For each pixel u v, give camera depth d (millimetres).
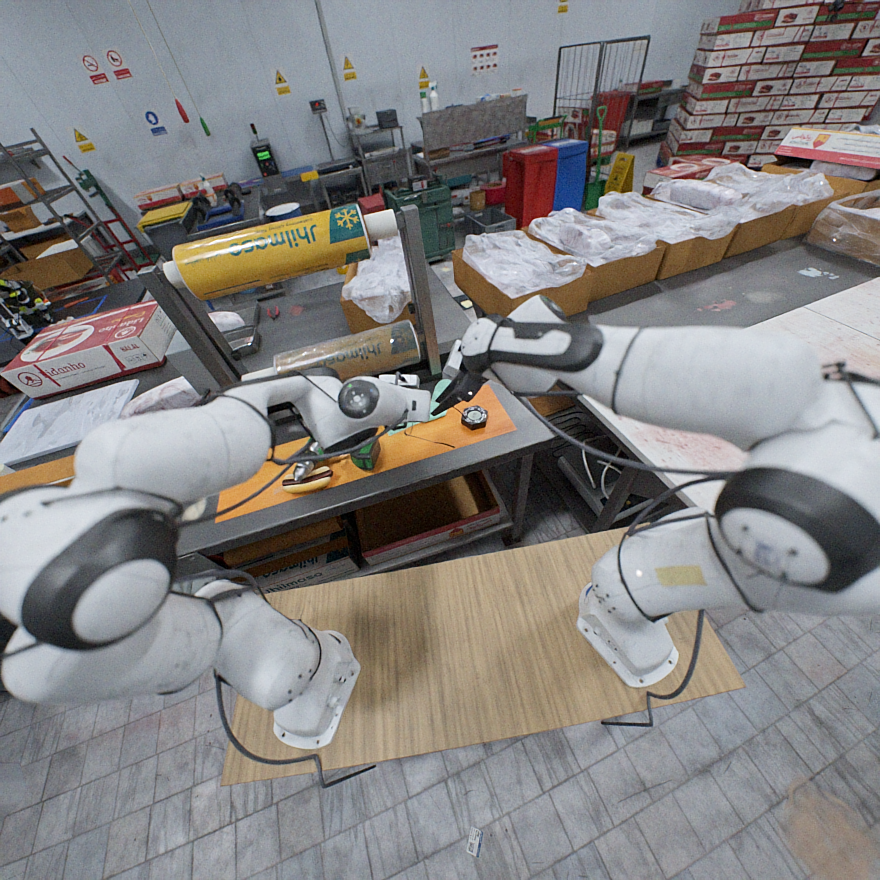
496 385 1205
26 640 291
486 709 701
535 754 1154
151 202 4729
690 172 3766
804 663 1220
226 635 500
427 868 1003
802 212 1612
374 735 692
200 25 4213
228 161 5218
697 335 314
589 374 382
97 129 4480
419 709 714
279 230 788
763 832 964
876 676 1164
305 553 1368
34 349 1483
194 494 372
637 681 695
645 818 1020
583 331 385
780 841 947
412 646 795
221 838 1089
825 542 220
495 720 687
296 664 485
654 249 1429
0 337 2409
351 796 1132
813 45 3788
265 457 447
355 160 5264
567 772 1113
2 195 2341
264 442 439
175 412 371
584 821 1032
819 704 1139
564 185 3910
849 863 896
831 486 227
